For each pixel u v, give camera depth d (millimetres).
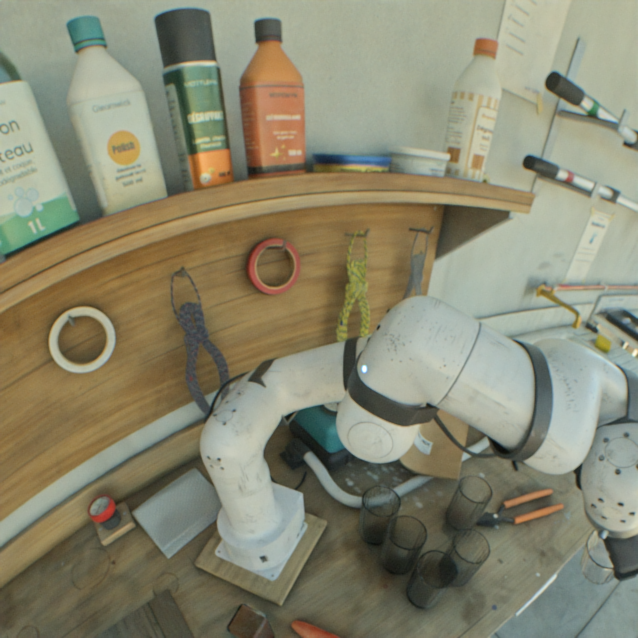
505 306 895
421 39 199
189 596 610
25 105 103
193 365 525
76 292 332
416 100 287
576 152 440
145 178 215
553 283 893
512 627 1502
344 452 686
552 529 683
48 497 574
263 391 403
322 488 706
